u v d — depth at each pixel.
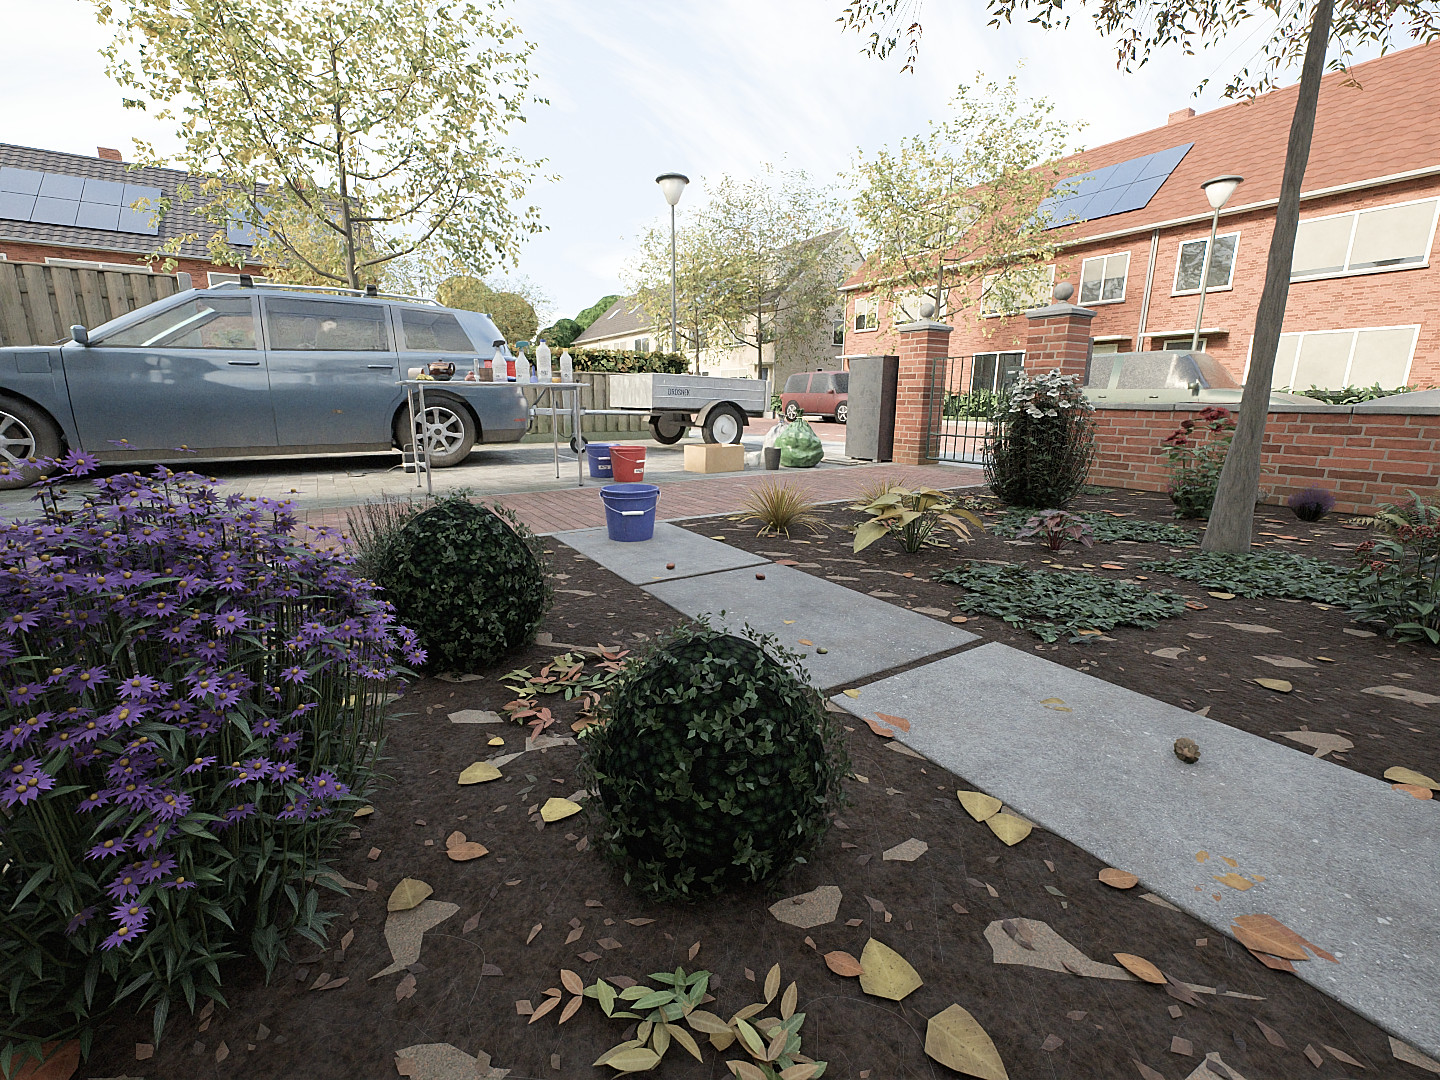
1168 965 0.701
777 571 2.268
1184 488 3.462
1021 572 2.231
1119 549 2.658
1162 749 1.125
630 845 0.785
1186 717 1.239
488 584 1.383
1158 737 1.165
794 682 0.789
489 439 5.693
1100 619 1.757
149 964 0.588
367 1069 0.588
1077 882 0.821
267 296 4.798
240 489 4.177
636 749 0.768
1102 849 0.874
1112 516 3.414
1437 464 3.218
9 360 3.977
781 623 1.744
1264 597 2.022
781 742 0.766
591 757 0.858
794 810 0.741
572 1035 0.621
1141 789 1.009
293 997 0.659
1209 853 0.867
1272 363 2.409
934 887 0.810
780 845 0.761
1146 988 0.675
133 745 0.498
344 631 0.662
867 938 0.734
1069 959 0.710
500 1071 0.589
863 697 1.314
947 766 1.070
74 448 4.221
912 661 1.508
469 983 0.674
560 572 2.258
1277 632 1.718
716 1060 0.599
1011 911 0.775
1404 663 1.515
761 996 0.662
